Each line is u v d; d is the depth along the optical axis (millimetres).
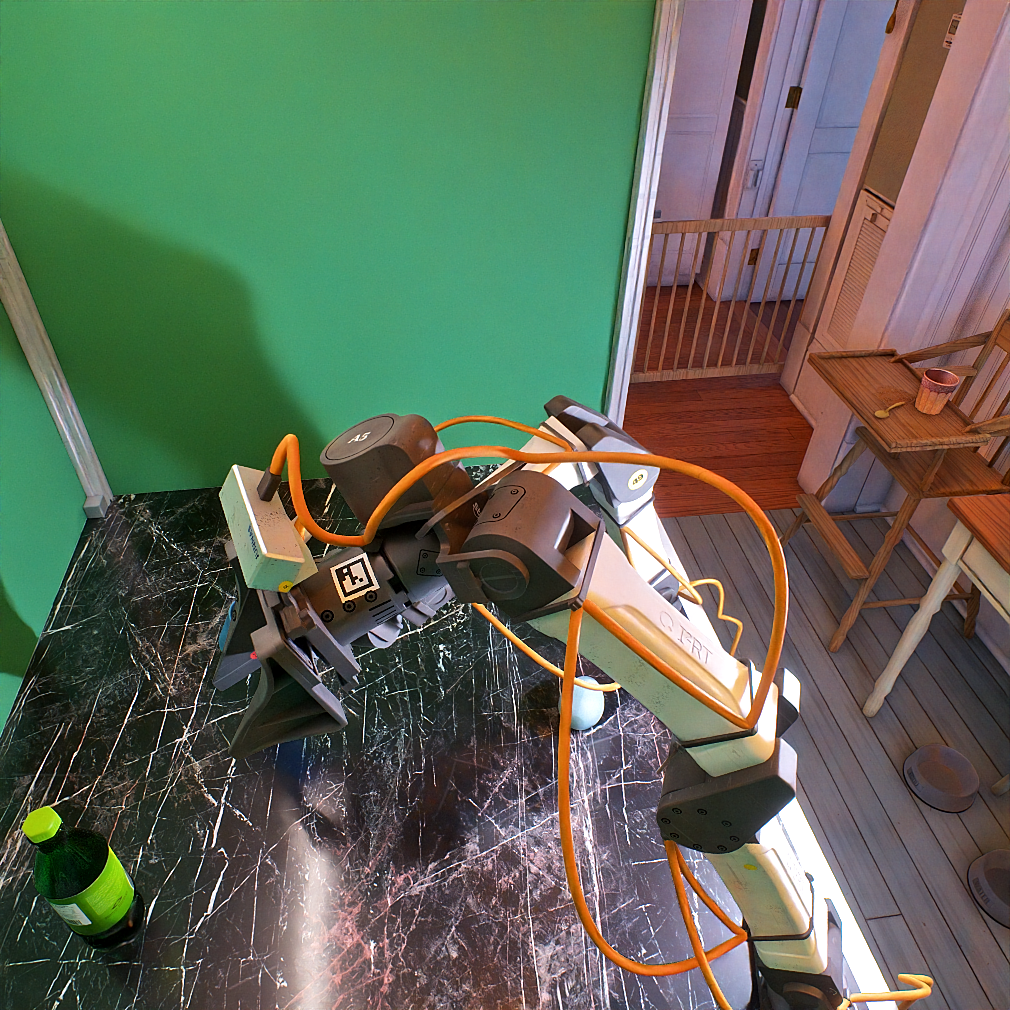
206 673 1042
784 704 521
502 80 1011
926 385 1843
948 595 2223
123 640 1083
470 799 909
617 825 888
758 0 3478
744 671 508
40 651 1065
